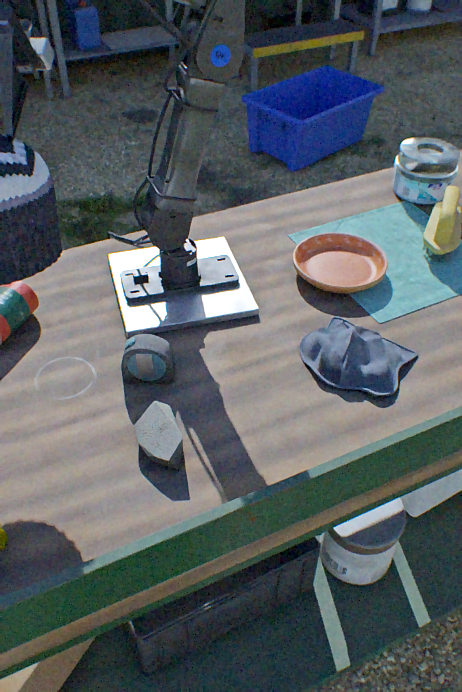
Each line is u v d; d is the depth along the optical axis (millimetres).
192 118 865
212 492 786
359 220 1233
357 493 779
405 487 831
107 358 955
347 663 1297
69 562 718
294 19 4529
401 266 1126
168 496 782
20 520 756
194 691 1257
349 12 4501
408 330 1005
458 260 1140
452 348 976
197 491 787
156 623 1348
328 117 3096
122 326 1007
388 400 898
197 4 771
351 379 905
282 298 1060
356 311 1037
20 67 701
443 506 1565
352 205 1274
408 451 769
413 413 881
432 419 768
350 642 1327
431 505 1536
